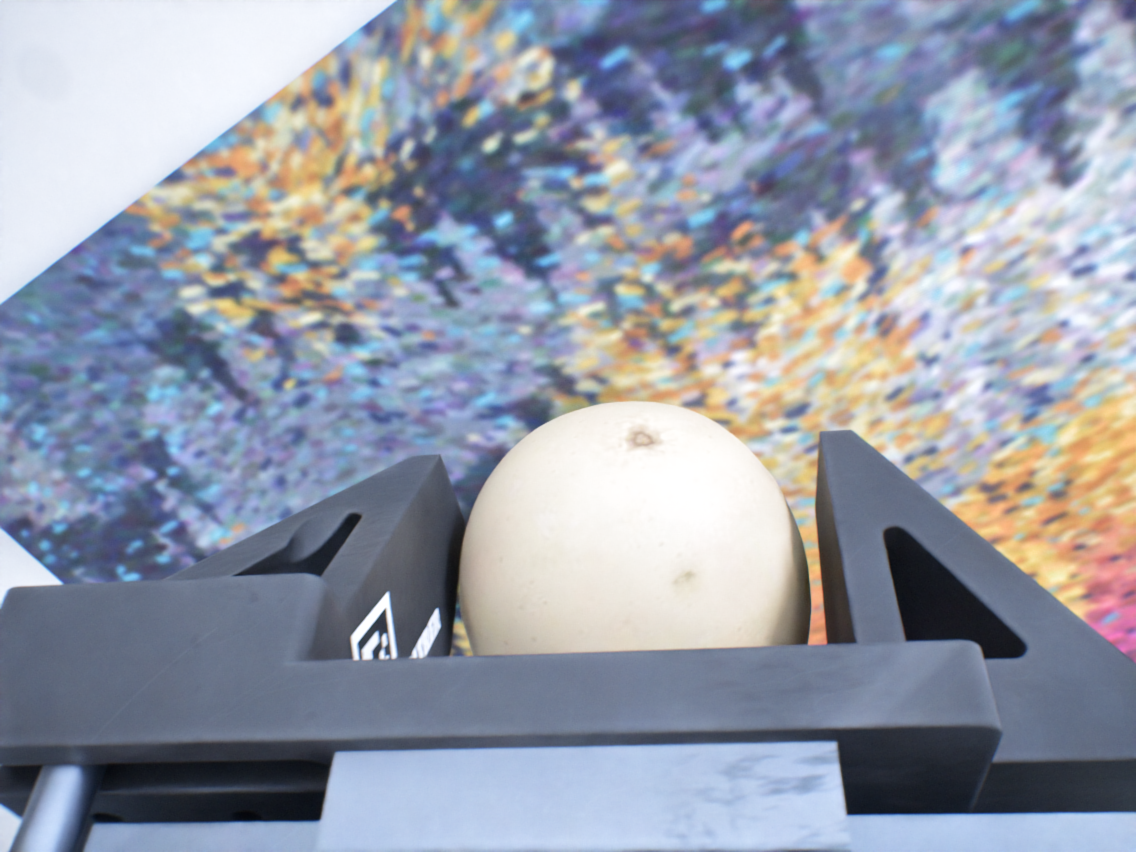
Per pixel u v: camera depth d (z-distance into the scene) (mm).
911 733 76
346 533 122
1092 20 117
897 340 141
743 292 139
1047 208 129
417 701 82
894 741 77
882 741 77
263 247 143
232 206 140
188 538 174
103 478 169
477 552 128
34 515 174
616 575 117
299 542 117
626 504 119
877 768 81
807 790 75
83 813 87
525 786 79
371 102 131
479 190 135
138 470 167
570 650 120
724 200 133
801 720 76
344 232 141
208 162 137
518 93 128
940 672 77
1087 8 117
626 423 126
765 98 125
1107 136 124
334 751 83
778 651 80
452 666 84
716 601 119
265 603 91
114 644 90
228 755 84
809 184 131
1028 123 124
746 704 78
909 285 137
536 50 125
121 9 130
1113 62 119
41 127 139
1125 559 157
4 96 137
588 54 125
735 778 77
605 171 132
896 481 122
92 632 91
